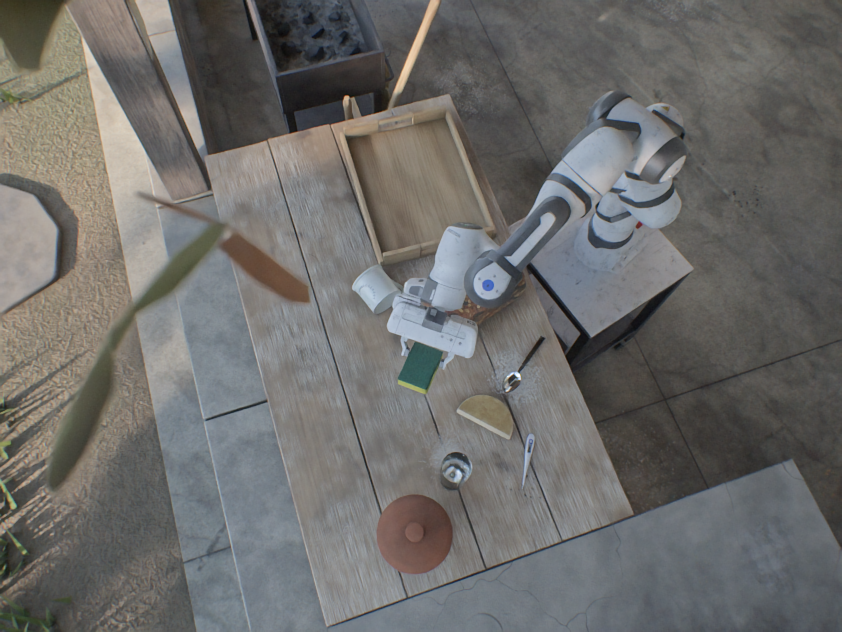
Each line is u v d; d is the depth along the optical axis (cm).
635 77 311.3
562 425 163.1
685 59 316.4
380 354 168.6
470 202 185.6
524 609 147.0
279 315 171.7
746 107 306.6
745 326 264.6
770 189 289.8
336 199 185.5
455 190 186.9
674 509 156.2
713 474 241.9
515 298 173.1
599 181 130.8
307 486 155.6
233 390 188.5
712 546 153.3
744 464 243.6
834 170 294.7
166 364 251.1
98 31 150.3
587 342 194.2
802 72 315.6
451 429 161.8
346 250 179.5
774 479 159.7
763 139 299.9
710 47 319.8
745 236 280.4
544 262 198.5
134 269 265.7
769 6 331.2
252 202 184.3
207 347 193.1
